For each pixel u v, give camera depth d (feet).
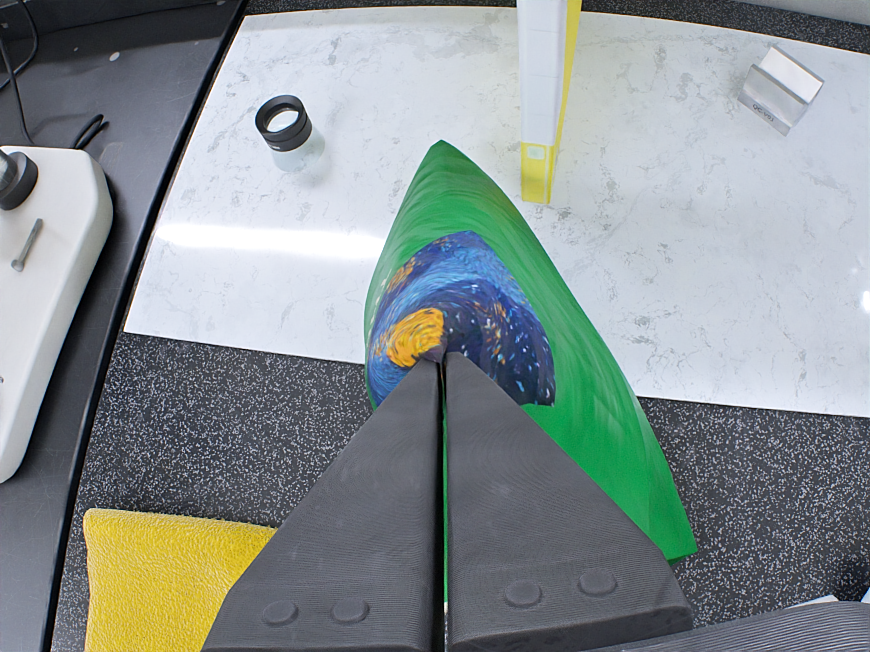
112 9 1.854
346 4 1.693
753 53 1.403
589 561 0.226
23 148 1.574
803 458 1.058
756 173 1.278
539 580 0.221
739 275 1.202
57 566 1.233
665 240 1.257
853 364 1.090
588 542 0.238
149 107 1.678
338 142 1.484
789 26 1.436
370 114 1.500
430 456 0.352
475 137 1.424
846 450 1.044
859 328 1.113
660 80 1.409
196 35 1.766
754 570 1.003
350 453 0.366
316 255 1.377
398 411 0.425
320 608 0.222
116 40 1.852
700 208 1.270
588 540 0.240
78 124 1.722
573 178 1.344
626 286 1.235
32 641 1.157
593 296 1.239
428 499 0.304
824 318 1.136
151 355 1.370
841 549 0.978
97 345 1.407
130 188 1.570
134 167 1.597
